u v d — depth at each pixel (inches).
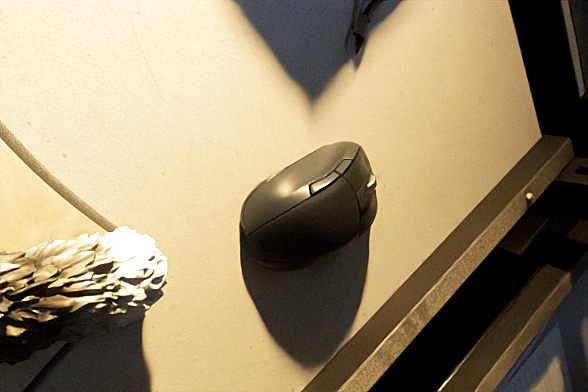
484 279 28.16
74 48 11.42
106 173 12.29
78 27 11.39
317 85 15.34
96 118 11.94
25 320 9.94
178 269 13.81
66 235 11.91
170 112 12.92
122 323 11.77
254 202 14.18
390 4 16.40
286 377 16.67
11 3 10.60
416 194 18.68
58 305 10.05
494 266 28.59
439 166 19.13
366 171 15.51
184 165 13.38
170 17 12.50
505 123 20.99
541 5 22.31
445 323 26.92
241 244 14.80
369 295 18.21
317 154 15.42
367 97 16.53
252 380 15.90
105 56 11.81
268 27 14.07
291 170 14.61
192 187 13.62
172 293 13.83
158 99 12.69
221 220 14.29
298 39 14.68
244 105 14.07
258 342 15.77
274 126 14.73
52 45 11.16
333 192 14.19
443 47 18.13
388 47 16.67
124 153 12.45
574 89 23.74
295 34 14.59
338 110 15.95
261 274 15.38
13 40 10.73
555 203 22.47
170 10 12.47
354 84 16.13
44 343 10.89
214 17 13.14
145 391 13.88
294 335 16.55
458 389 21.35
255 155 14.54
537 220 29.99
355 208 14.87
